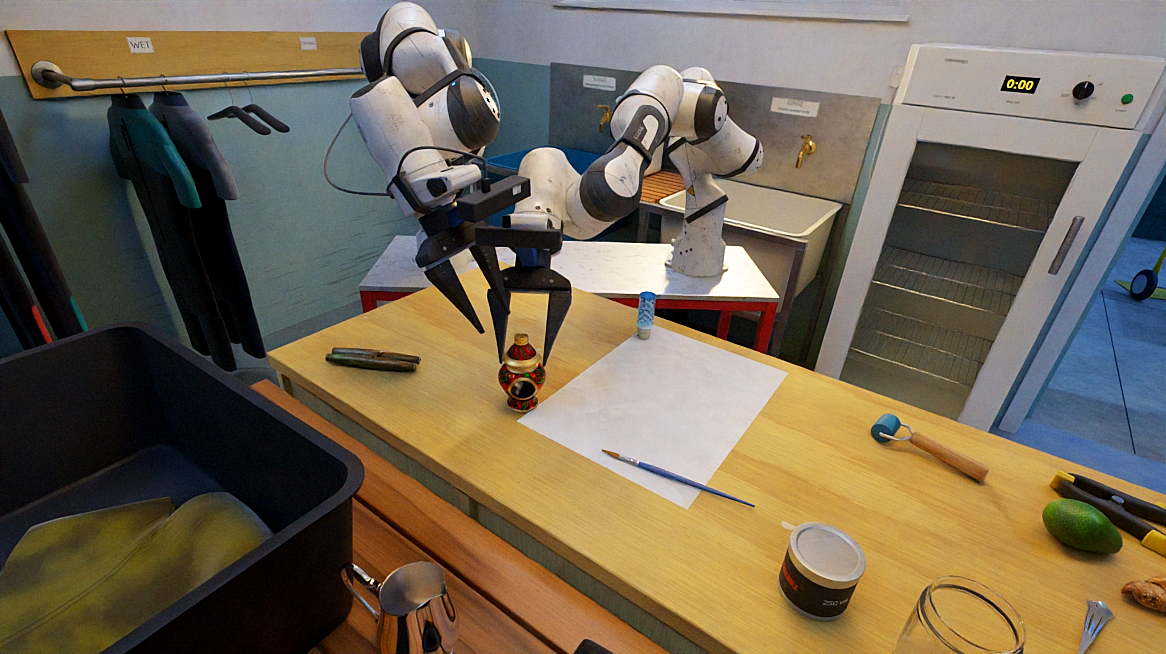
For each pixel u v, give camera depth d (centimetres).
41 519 74.0
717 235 158.1
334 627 62.7
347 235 299.5
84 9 190.7
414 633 54.0
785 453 84.9
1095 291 217.9
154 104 192.5
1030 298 173.0
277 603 53.3
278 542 49.1
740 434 88.3
